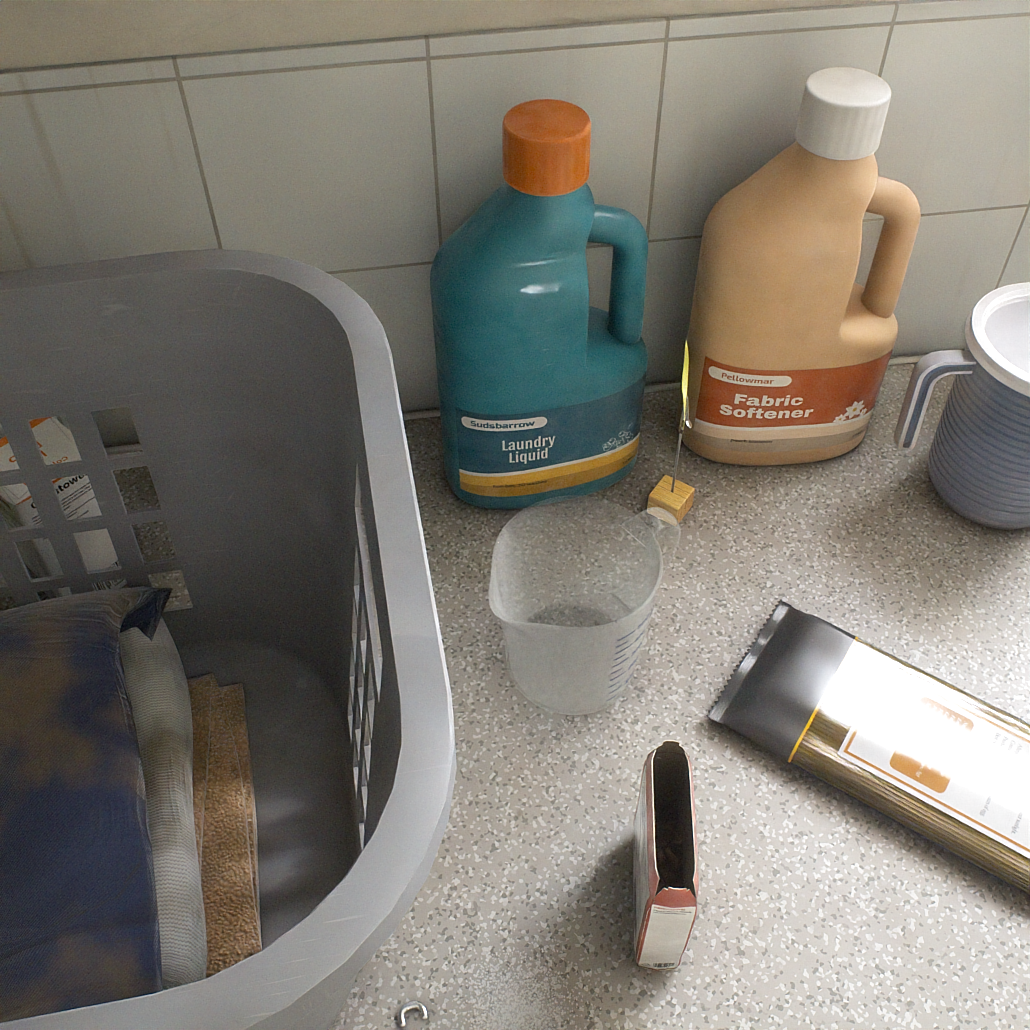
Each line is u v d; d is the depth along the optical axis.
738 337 0.727
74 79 0.625
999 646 0.709
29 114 0.636
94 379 0.570
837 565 0.755
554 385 0.702
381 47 0.641
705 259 0.711
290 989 0.309
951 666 0.698
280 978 0.311
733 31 0.669
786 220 0.668
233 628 0.700
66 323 0.547
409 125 0.681
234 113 0.657
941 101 0.730
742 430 0.787
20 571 0.640
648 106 0.698
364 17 0.633
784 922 0.588
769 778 0.646
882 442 0.836
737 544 0.768
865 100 0.623
